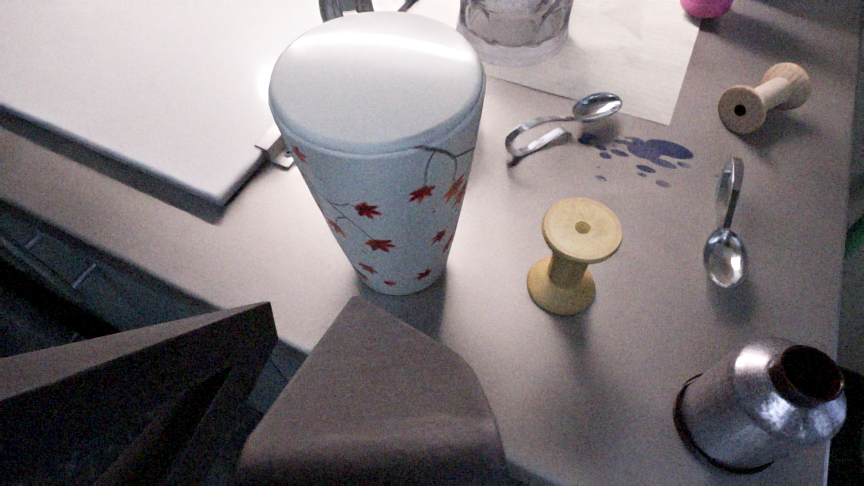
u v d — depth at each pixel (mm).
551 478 244
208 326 88
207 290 304
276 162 357
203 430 87
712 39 429
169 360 78
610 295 297
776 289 297
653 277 303
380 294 300
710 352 276
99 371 65
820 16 444
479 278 305
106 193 349
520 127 339
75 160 367
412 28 213
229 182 336
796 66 354
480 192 342
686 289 298
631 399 263
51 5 458
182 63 407
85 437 62
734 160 319
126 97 385
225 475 1068
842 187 338
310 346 283
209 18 441
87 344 75
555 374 271
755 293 295
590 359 275
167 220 335
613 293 297
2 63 412
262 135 359
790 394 193
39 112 378
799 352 203
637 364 273
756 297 294
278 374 579
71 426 60
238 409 98
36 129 386
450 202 228
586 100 372
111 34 431
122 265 328
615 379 269
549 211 258
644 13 451
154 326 87
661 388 266
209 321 90
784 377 193
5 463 52
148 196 346
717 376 221
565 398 264
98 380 64
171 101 381
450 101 189
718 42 427
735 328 284
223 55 411
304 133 183
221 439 92
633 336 282
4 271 1363
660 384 267
